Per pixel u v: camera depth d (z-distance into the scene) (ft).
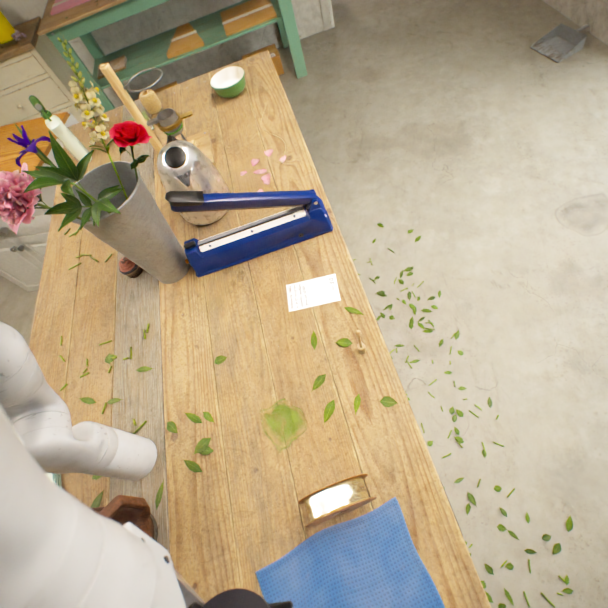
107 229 2.883
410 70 9.411
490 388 5.382
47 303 3.993
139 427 3.039
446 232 6.835
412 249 6.817
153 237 3.187
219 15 9.968
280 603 1.198
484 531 4.601
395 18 10.746
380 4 11.313
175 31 10.085
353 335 3.041
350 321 3.108
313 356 3.028
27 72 9.140
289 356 3.075
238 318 3.366
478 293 6.125
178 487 2.758
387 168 7.939
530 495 4.675
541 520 4.532
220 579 2.416
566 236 6.275
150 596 0.761
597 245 6.078
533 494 4.673
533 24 9.227
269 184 4.138
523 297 5.927
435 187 7.403
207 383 3.119
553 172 6.961
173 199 2.999
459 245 6.642
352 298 3.210
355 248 7.108
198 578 2.446
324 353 3.020
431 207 7.185
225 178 4.353
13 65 8.961
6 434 0.559
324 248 3.538
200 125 4.998
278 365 3.057
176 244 3.525
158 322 3.542
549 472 4.747
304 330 3.161
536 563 4.352
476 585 2.128
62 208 2.616
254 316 3.339
